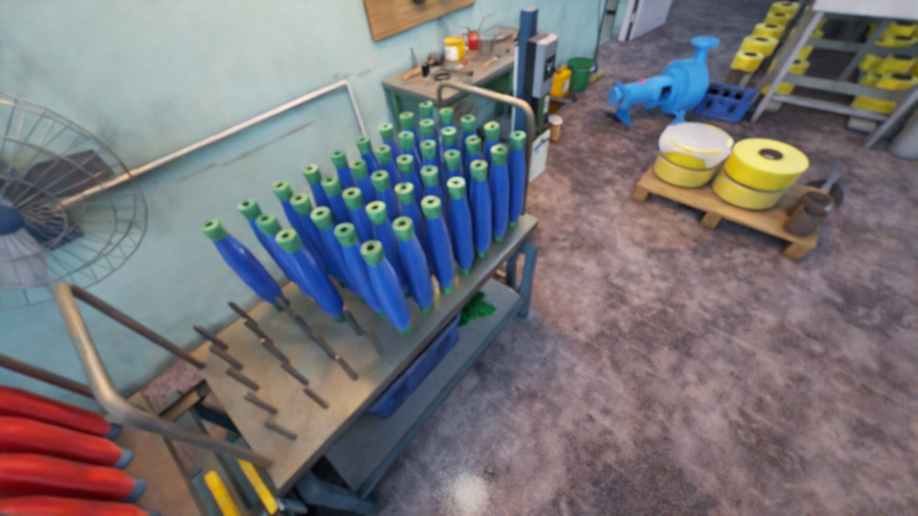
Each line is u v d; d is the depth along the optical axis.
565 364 1.584
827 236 1.996
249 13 1.304
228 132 1.414
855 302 1.700
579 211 2.277
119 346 1.487
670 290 1.817
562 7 2.942
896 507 1.172
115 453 0.787
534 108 2.854
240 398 0.910
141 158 1.255
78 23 1.006
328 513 1.263
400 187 0.872
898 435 1.312
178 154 1.317
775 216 1.953
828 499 1.198
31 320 1.227
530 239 2.134
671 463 1.299
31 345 1.258
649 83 2.735
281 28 1.408
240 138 1.478
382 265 0.759
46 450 0.662
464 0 2.055
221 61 1.306
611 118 3.076
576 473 1.297
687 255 1.968
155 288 1.491
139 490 0.768
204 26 1.223
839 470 1.251
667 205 2.261
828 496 1.203
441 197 0.972
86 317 1.348
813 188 2.091
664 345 1.614
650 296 1.800
